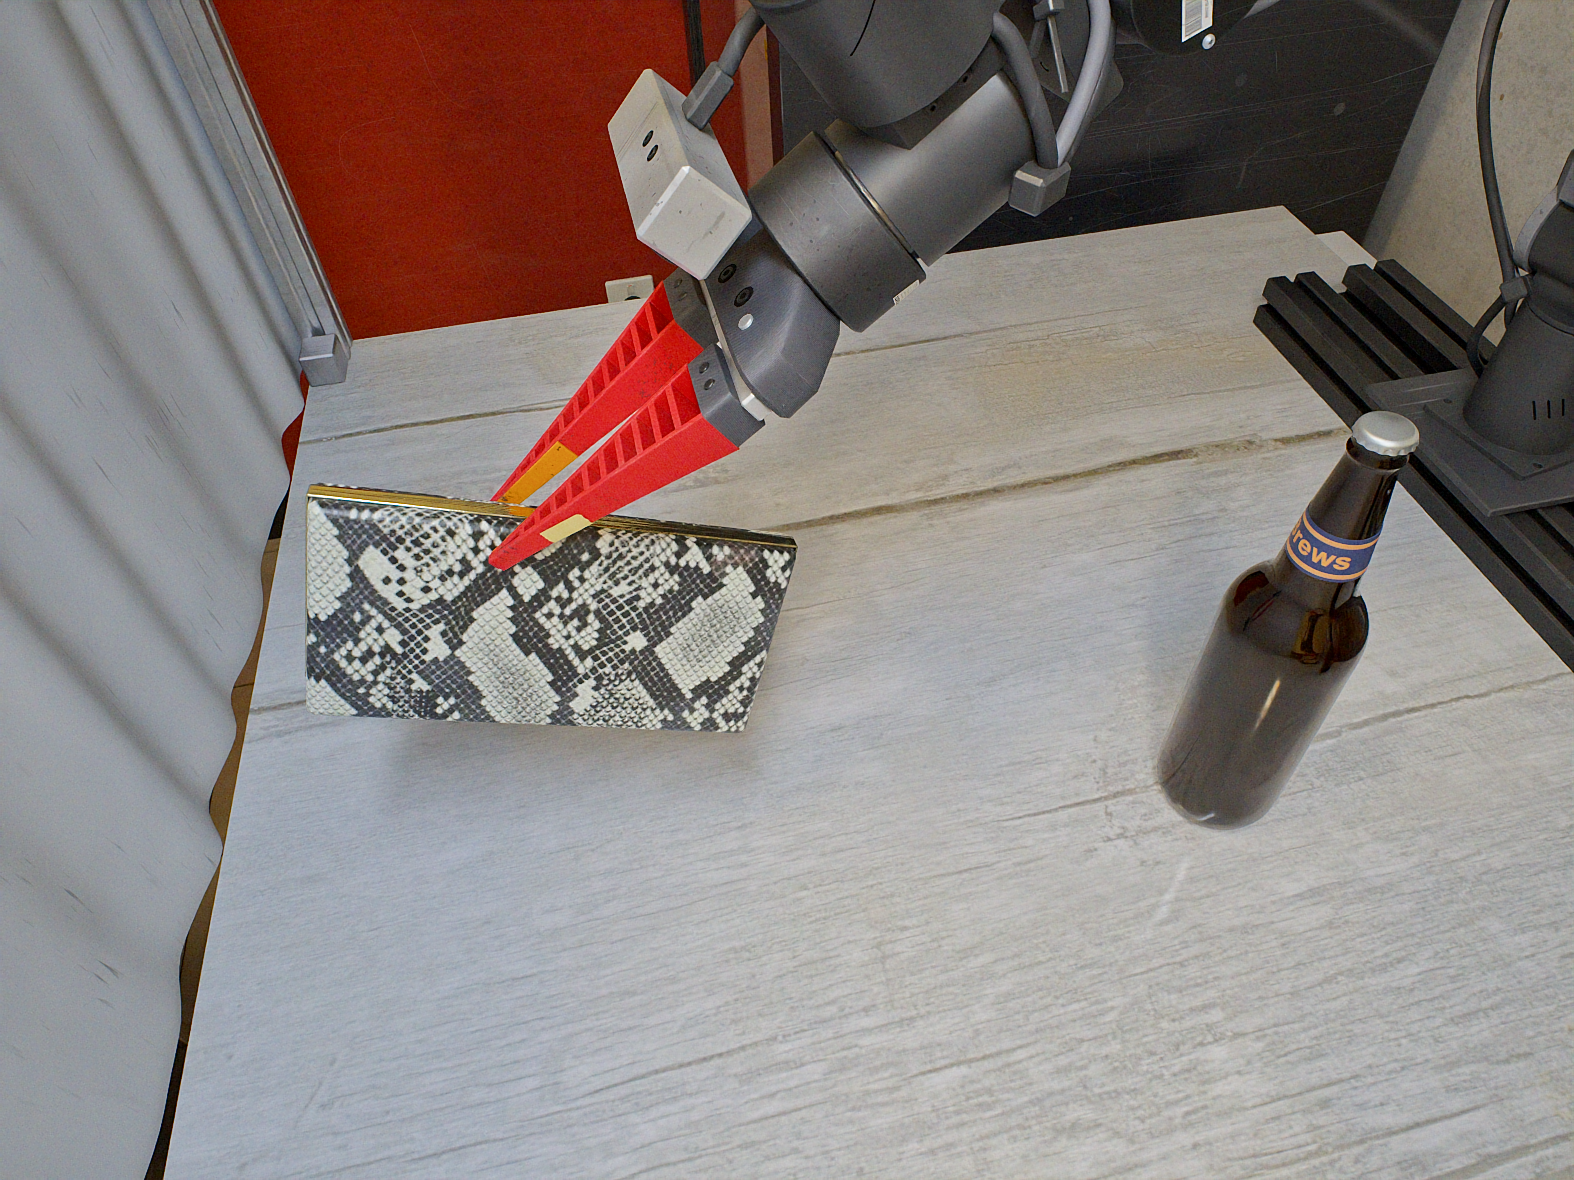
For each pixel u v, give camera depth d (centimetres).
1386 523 66.6
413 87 137.0
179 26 64.8
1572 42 88.0
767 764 56.1
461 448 75.3
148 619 51.5
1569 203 55.7
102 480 50.4
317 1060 46.4
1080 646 60.7
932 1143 43.2
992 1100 44.2
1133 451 72.2
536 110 142.6
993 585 64.2
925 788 54.7
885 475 71.5
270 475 70.7
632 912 50.6
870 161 31.8
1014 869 51.4
